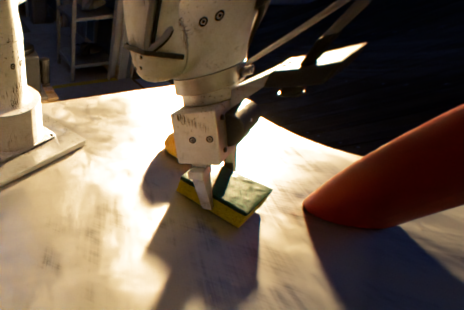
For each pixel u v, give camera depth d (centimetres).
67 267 35.4
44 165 50.1
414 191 35.0
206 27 30.0
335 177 38.3
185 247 37.0
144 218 40.7
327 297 32.5
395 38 254.2
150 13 27.7
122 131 57.1
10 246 38.0
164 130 56.9
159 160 50.1
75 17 216.3
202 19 29.8
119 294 32.8
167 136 55.4
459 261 36.5
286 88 30.8
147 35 29.1
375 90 208.9
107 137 55.8
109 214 41.5
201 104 34.9
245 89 32.5
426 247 37.4
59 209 42.5
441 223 39.7
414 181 34.6
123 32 225.7
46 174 48.4
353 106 199.1
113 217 41.0
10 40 40.2
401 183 35.0
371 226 38.4
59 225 40.3
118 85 243.8
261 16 31.5
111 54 236.8
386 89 207.9
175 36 29.7
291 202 42.1
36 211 42.3
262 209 41.3
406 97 199.6
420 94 198.7
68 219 41.0
